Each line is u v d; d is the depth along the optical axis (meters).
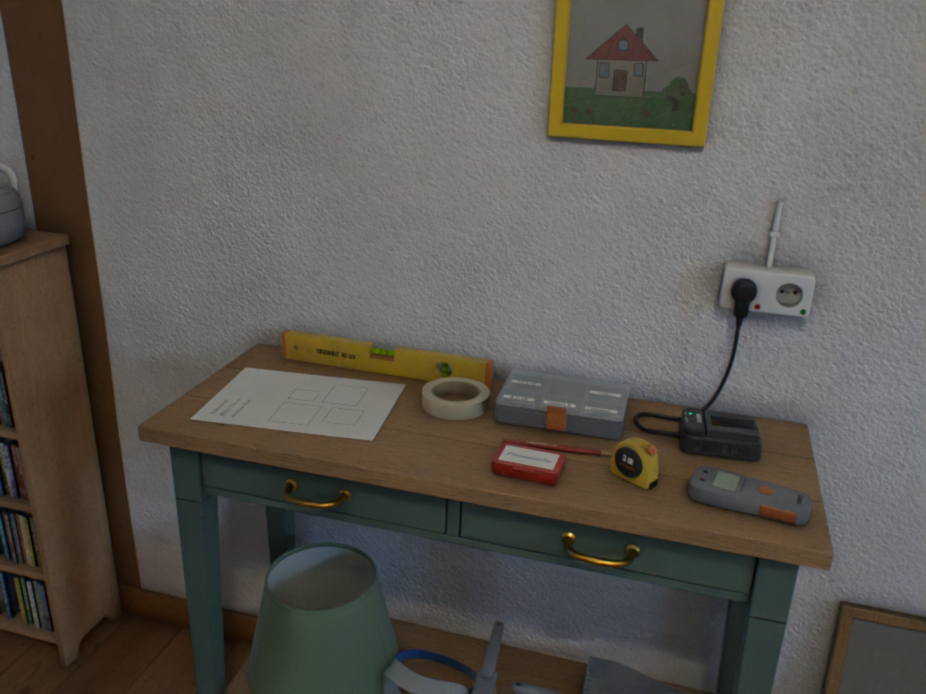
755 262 1.299
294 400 1.373
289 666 1.453
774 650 1.125
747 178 1.259
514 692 1.534
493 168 1.366
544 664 1.602
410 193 1.424
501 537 1.196
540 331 1.444
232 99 1.458
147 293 1.660
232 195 1.525
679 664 1.605
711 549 1.106
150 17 1.448
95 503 1.845
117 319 1.705
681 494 1.137
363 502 1.246
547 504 1.112
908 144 1.181
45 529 1.704
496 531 1.195
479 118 1.344
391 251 1.473
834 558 1.435
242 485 1.304
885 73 1.158
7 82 1.580
